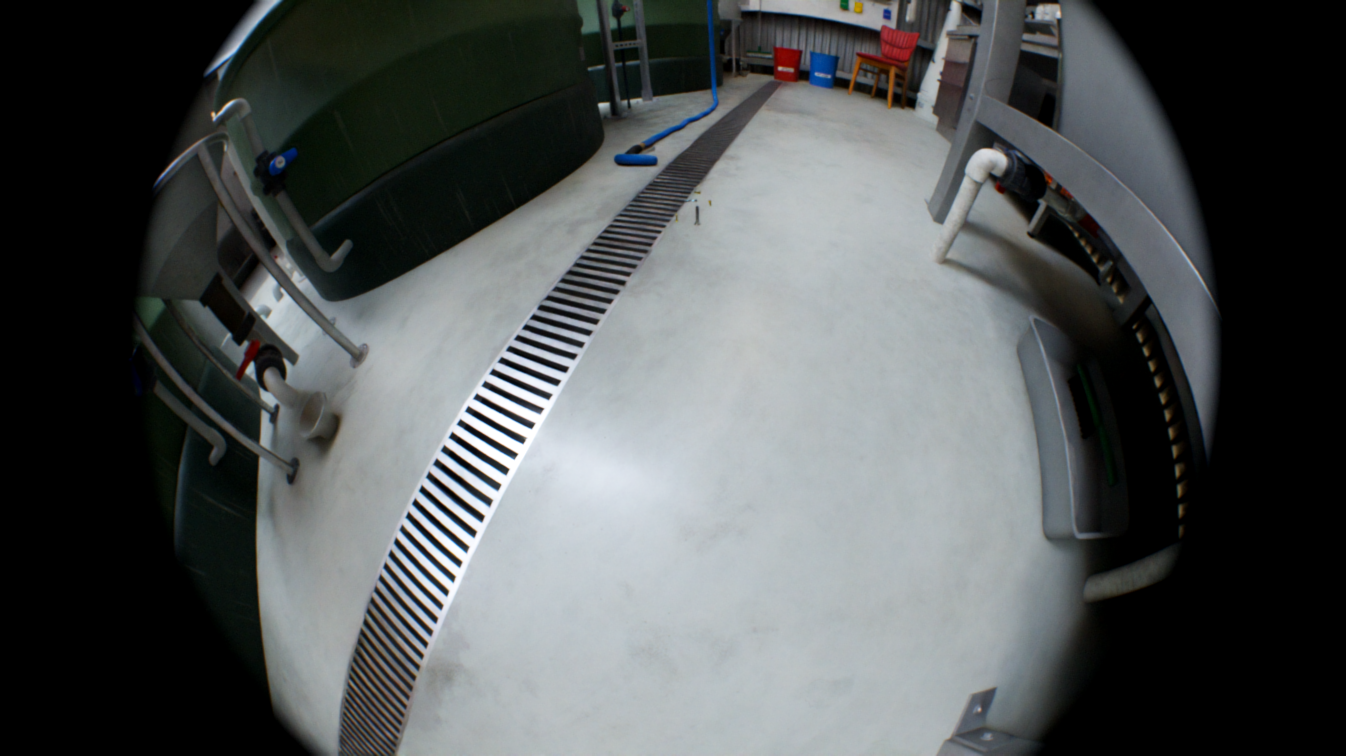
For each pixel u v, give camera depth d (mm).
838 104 1710
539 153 772
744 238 636
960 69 979
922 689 154
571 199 802
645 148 1019
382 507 326
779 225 664
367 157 434
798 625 248
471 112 551
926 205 759
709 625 259
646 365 463
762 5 1937
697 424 404
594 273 595
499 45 483
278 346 457
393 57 308
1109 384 317
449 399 442
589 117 925
